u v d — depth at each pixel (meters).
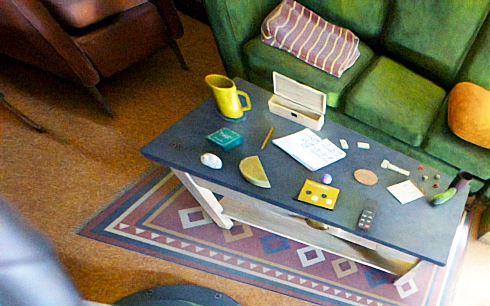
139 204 1.005
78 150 1.002
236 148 0.732
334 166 0.828
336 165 0.832
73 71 0.876
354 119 1.159
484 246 1.576
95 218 0.942
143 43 1.028
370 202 0.800
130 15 0.955
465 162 1.193
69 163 0.977
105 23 0.906
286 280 1.096
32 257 0.221
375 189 0.852
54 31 0.785
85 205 0.948
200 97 1.264
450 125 1.083
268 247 1.119
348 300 1.159
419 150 1.236
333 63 1.005
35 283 0.237
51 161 0.959
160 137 0.669
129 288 0.907
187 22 1.396
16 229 0.204
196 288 0.936
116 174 1.019
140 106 1.147
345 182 0.821
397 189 0.875
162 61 1.262
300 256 1.153
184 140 0.688
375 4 1.040
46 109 1.014
